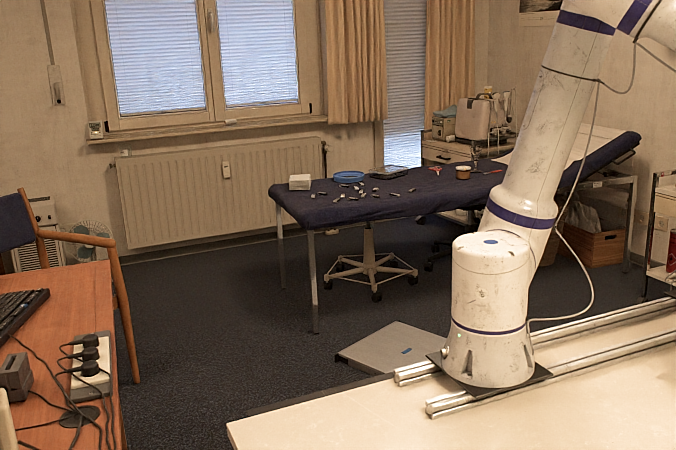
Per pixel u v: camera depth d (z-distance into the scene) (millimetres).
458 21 4767
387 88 4899
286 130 4574
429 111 4864
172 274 4145
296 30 4501
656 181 3170
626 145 3569
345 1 4364
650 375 1407
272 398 2692
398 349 2968
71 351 1581
